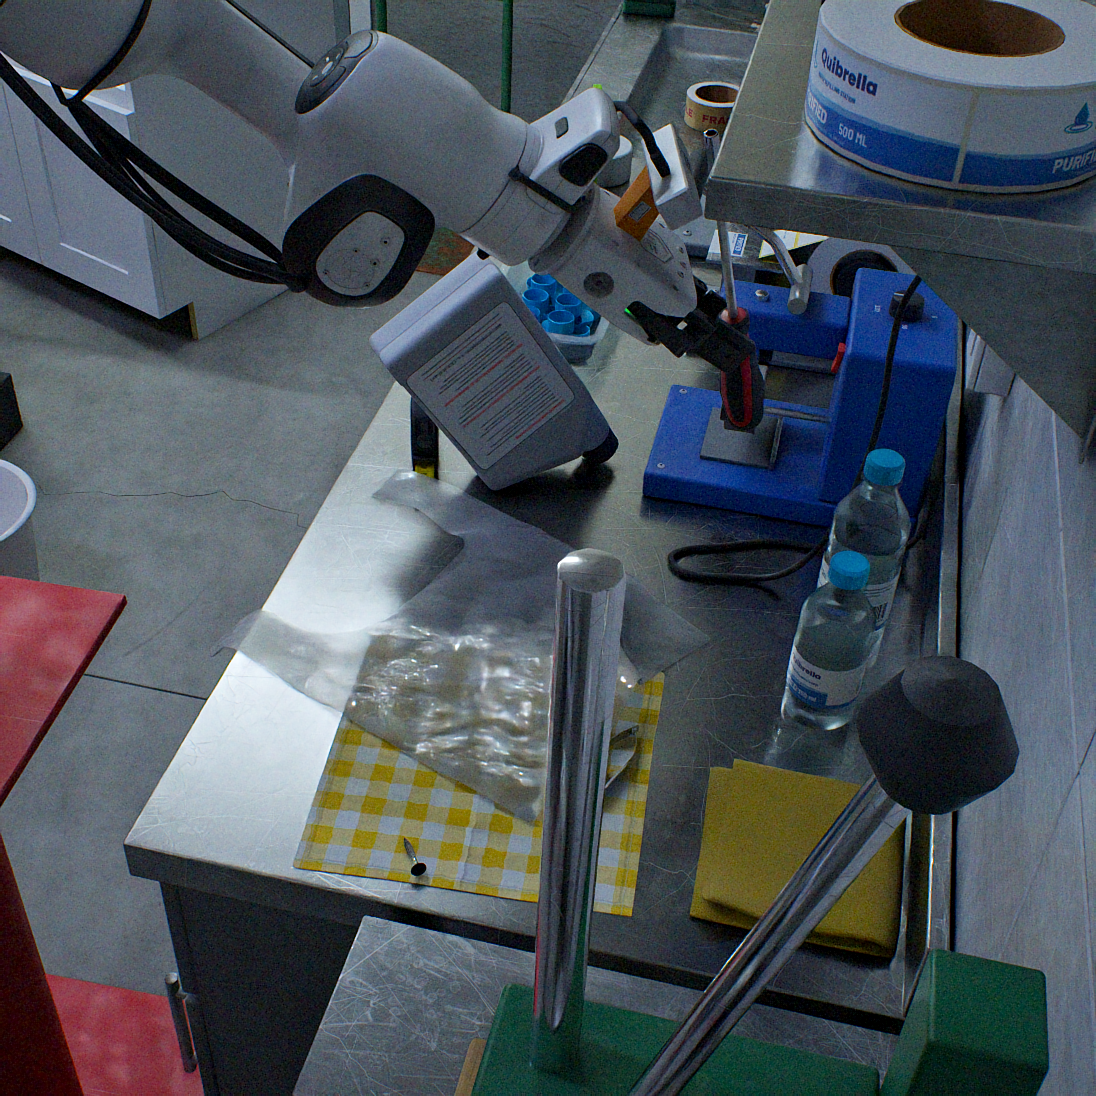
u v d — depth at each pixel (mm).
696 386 1598
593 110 944
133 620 2505
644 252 1001
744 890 1052
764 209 657
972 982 540
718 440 1460
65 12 830
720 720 1204
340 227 934
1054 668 800
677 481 1417
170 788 1124
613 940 1032
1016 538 1004
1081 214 639
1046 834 746
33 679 1244
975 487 1264
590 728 476
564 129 948
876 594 1189
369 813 1111
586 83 2386
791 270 1335
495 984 989
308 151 930
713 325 1044
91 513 2729
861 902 1042
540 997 582
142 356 3157
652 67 2497
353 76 891
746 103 721
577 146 932
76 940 2001
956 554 1261
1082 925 643
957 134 636
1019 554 980
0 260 3461
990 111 627
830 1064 621
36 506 2738
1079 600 769
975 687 376
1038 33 694
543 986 575
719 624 1296
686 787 1146
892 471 1128
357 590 1312
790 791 1130
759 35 796
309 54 3143
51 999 1554
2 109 3023
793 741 1189
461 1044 953
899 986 1012
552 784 500
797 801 1123
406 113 903
